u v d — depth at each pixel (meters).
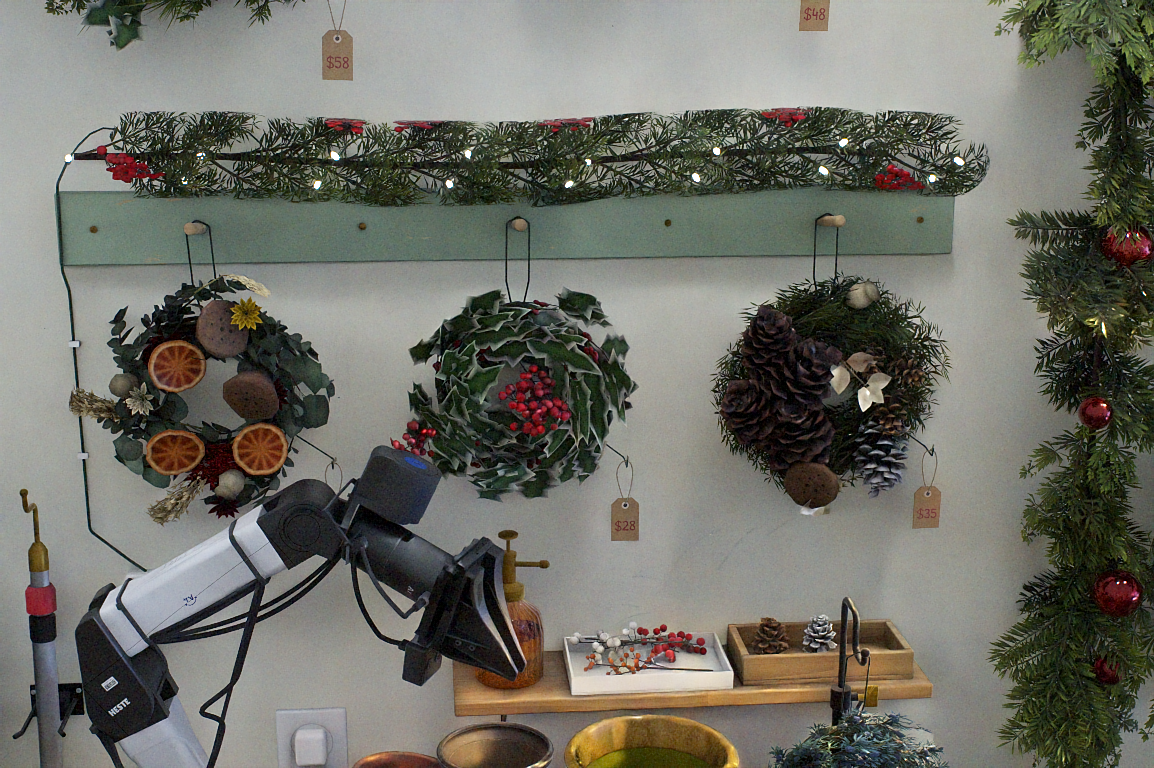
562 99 1.764
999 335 1.879
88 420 1.804
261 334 1.737
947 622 1.966
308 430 1.830
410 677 1.576
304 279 1.787
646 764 1.583
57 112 1.717
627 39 1.754
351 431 1.835
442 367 1.730
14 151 1.723
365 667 1.909
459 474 1.814
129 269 1.766
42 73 1.706
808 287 1.843
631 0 1.744
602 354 1.787
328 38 1.676
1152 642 1.851
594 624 1.923
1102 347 1.831
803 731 1.985
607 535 1.896
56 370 1.786
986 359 1.885
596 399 1.778
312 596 1.881
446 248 1.775
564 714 1.949
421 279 1.799
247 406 1.715
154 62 1.714
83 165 1.734
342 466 1.845
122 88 1.717
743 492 1.899
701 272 1.827
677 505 1.895
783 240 1.808
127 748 1.566
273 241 1.755
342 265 1.787
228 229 1.747
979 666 1.985
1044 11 1.714
